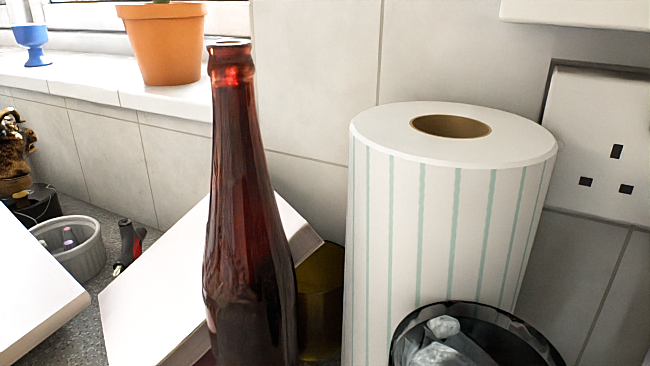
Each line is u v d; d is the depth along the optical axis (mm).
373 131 216
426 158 183
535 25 252
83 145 556
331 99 343
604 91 220
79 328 382
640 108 214
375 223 212
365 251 226
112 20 708
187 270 336
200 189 469
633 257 275
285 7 331
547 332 328
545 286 314
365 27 306
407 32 293
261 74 368
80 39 751
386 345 237
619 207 238
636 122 218
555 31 248
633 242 271
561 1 189
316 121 359
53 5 775
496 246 196
